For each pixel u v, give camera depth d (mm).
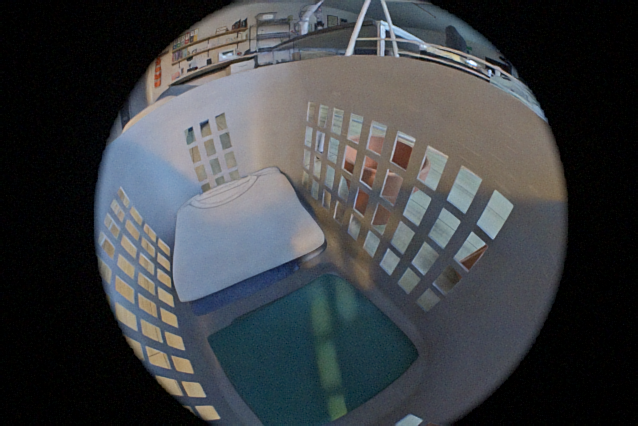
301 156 325
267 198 273
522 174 72
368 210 226
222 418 74
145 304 186
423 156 144
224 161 324
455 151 117
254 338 181
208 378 127
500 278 102
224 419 75
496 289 105
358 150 208
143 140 176
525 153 64
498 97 65
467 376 86
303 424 100
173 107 198
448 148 122
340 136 225
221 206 259
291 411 114
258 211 254
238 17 1402
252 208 258
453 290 149
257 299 235
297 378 150
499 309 97
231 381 138
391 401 130
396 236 320
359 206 315
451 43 945
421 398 112
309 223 247
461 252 289
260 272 208
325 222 322
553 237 50
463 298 139
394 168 176
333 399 130
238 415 100
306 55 2713
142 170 190
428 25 2164
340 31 975
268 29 2052
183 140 248
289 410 115
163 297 210
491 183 98
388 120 160
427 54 661
